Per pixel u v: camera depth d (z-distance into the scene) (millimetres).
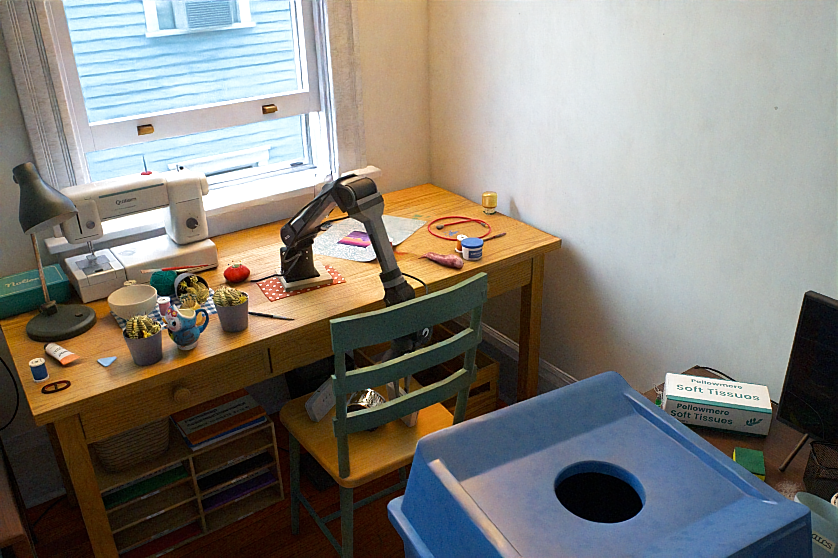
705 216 1830
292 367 1882
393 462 1775
